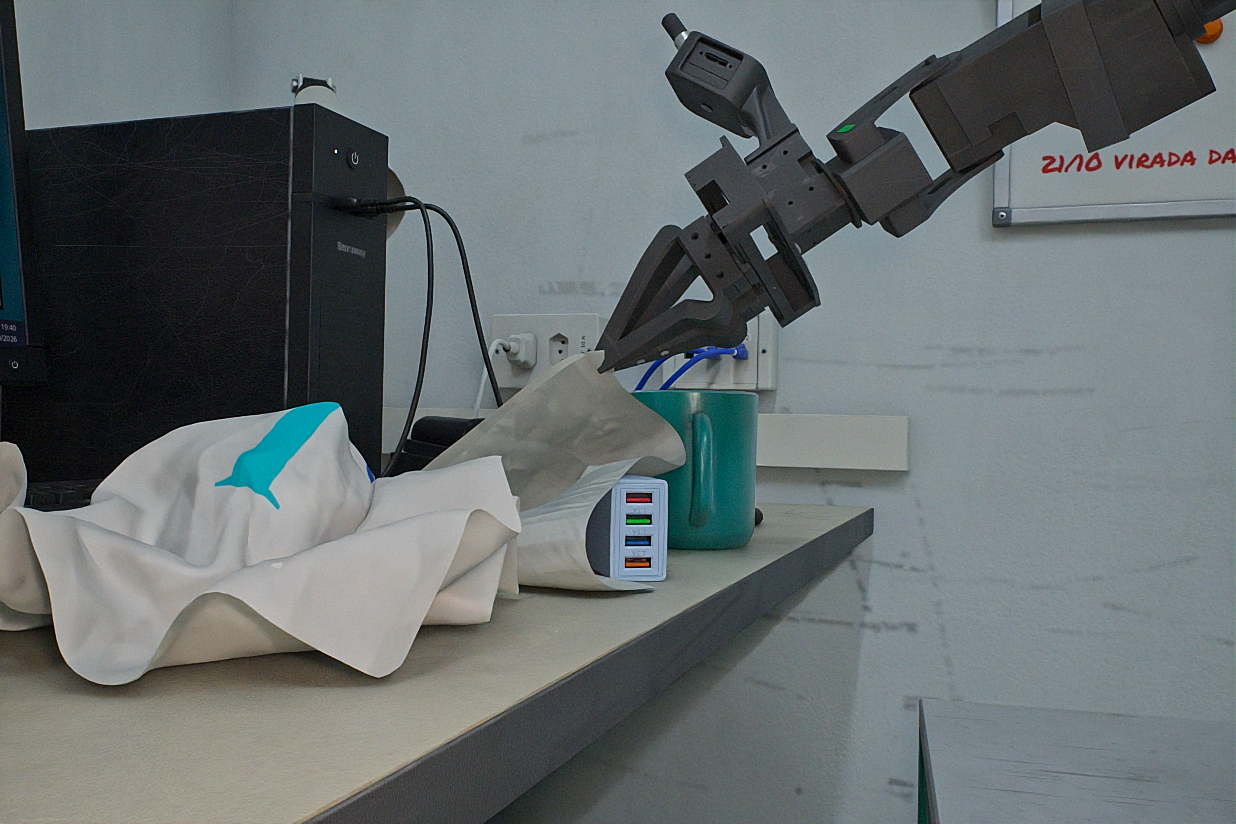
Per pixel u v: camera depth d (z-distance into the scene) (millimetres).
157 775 229
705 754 1115
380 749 250
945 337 1046
